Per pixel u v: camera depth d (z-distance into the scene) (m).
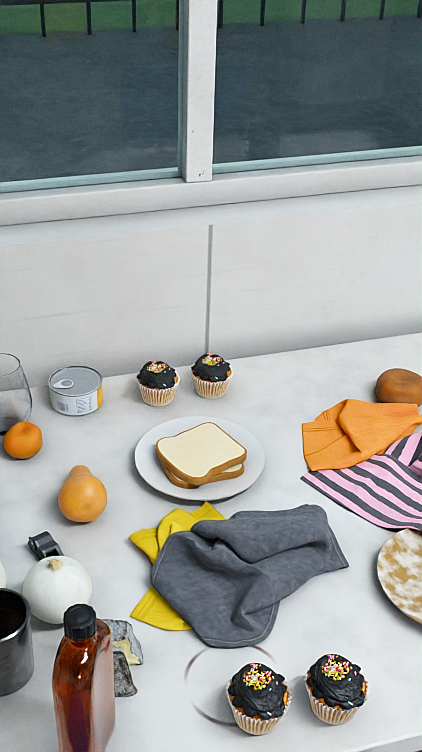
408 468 1.423
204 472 1.369
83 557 1.266
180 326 1.645
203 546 1.258
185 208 1.601
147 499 1.365
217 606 1.178
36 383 1.624
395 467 1.416
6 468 1.413
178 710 1.073
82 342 1.605
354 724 1.064
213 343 1.685
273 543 1.234
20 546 1.280
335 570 1.259
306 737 1.049
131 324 1.614
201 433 1.444
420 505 1.363
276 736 1.049
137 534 1.282
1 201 1.500
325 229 1.620
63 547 1.281
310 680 1.055
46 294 1.535
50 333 1.577
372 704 1.087
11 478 1.395
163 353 1.666
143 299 1.593
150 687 1.098
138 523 1.323
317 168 1.645
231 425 1.486
